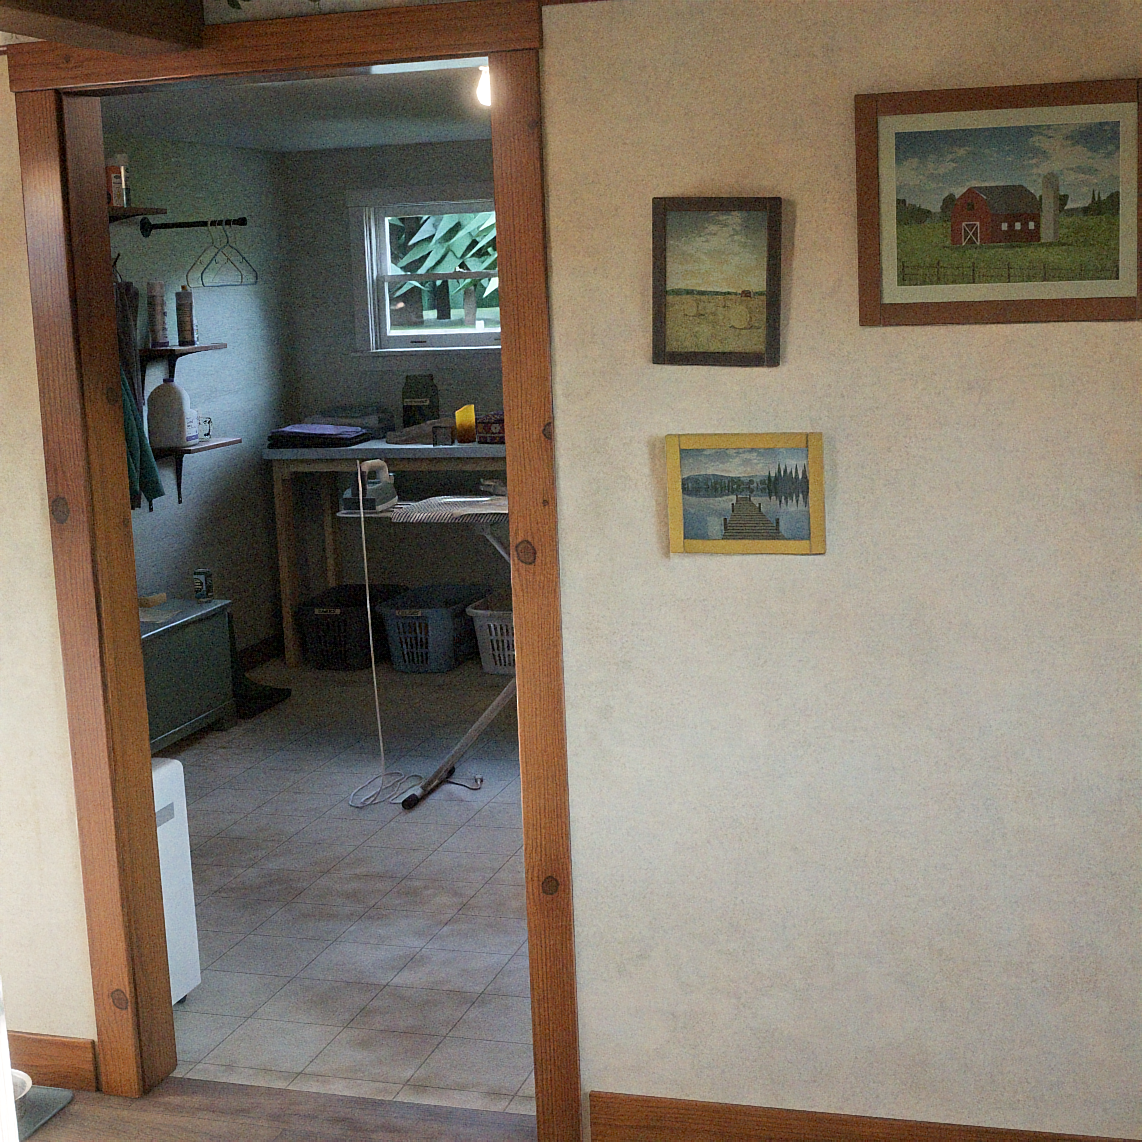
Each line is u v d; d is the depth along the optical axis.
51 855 3.434
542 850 3.114
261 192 7.353
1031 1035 2.938
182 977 3.854
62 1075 3.500
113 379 3.332
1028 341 2.752
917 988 2.980
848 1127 3.043
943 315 2.761
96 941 3.416
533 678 3.064
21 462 3.304
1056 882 2.883
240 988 3.987
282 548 7.241
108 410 3.316
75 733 3.349
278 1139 3.269
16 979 3.509
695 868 3.057
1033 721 2.849
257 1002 3.905
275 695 6.797
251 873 4.770
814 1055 3.053
